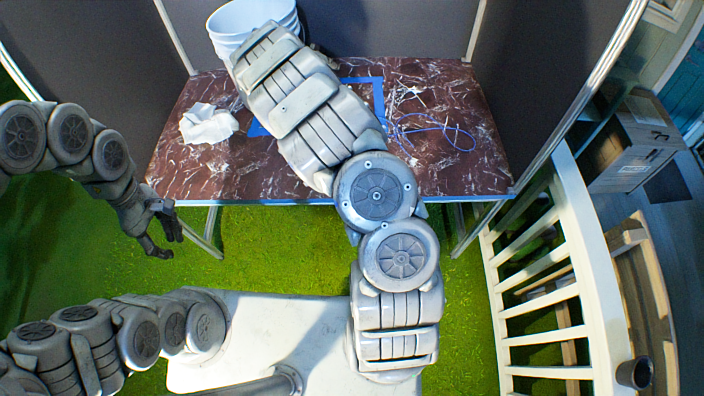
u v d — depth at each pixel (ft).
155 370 3.970
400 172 1.008
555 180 2.525
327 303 1.966
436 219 5.247
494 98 3.295
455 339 4.237
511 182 2.934
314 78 1.028
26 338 0.561
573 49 1.742
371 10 3.395
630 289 2.240
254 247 5.156
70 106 0.784
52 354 0.608
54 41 1.582
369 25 3.593
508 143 3.025
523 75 2.555
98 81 2.250
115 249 5.130
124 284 4.752
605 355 1.642
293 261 5.015
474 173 3.002
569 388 3.305
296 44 1.147
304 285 4.800
